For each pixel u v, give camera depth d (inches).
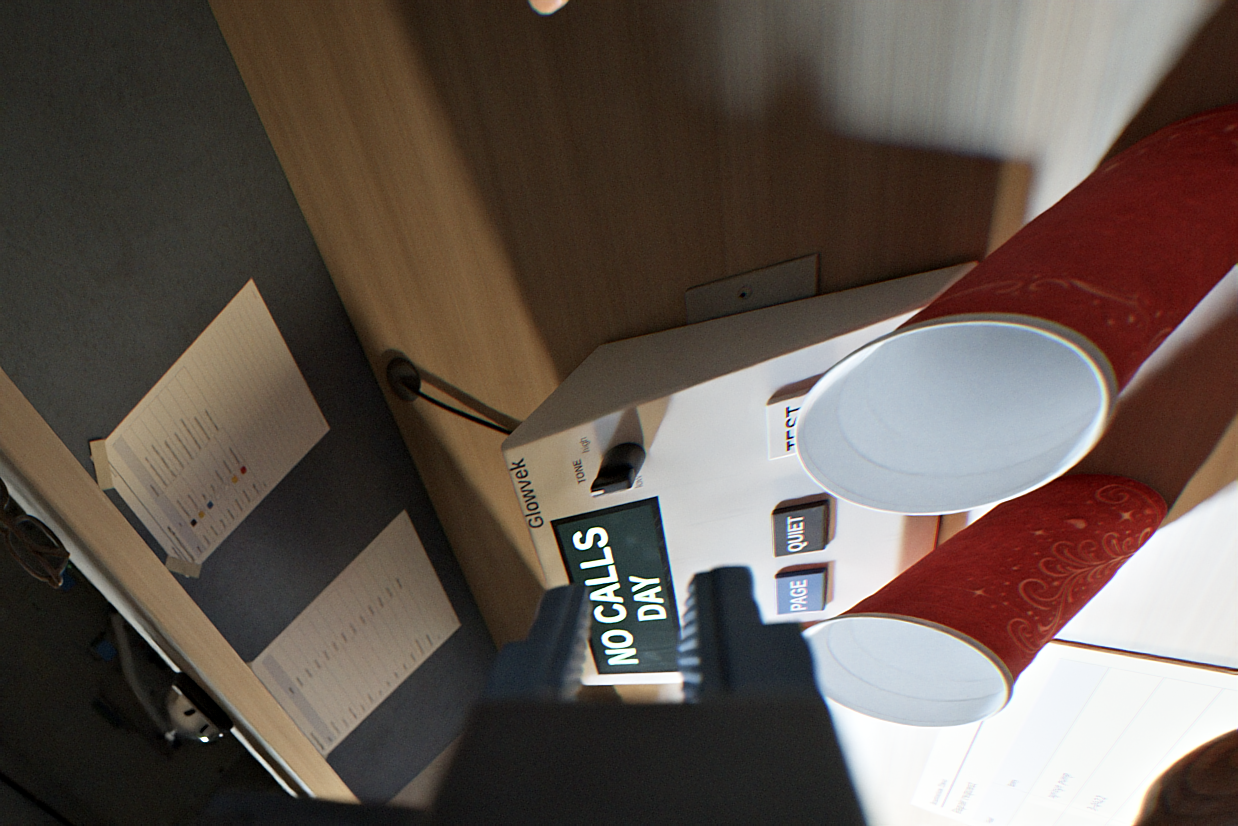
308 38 14.80
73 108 16.23
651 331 13.89
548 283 14.86
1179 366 8.79
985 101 8.36
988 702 10.65
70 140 16.51
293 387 21.56
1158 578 10.62
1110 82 7.59
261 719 18.01
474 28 12.13
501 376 18.02
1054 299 6.95
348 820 3.62
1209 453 9.18
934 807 17.77
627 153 11.78
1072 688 12.81
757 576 14.41
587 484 14.67
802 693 2.05
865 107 9.18
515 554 23.96
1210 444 9.11
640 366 13.30
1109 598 11.32
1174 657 11.25
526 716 2.47
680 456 13.12
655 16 10.12
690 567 15.07
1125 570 10.87
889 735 17.19
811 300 11.12
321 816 3.74
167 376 20.02
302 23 14.64
